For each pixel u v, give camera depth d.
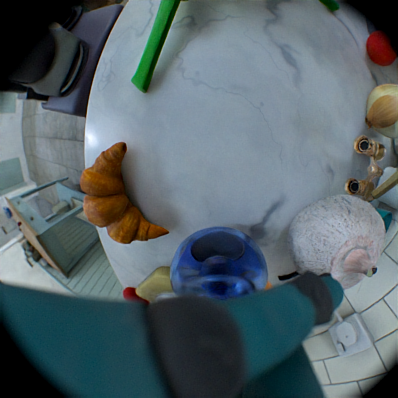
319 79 0.063
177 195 0.135
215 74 0.076
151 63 0.057
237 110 0.093
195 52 0.063
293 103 0.084
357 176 0.111
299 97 0.079
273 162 0.115
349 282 0.056
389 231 0.094
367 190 0.092
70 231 0.894
